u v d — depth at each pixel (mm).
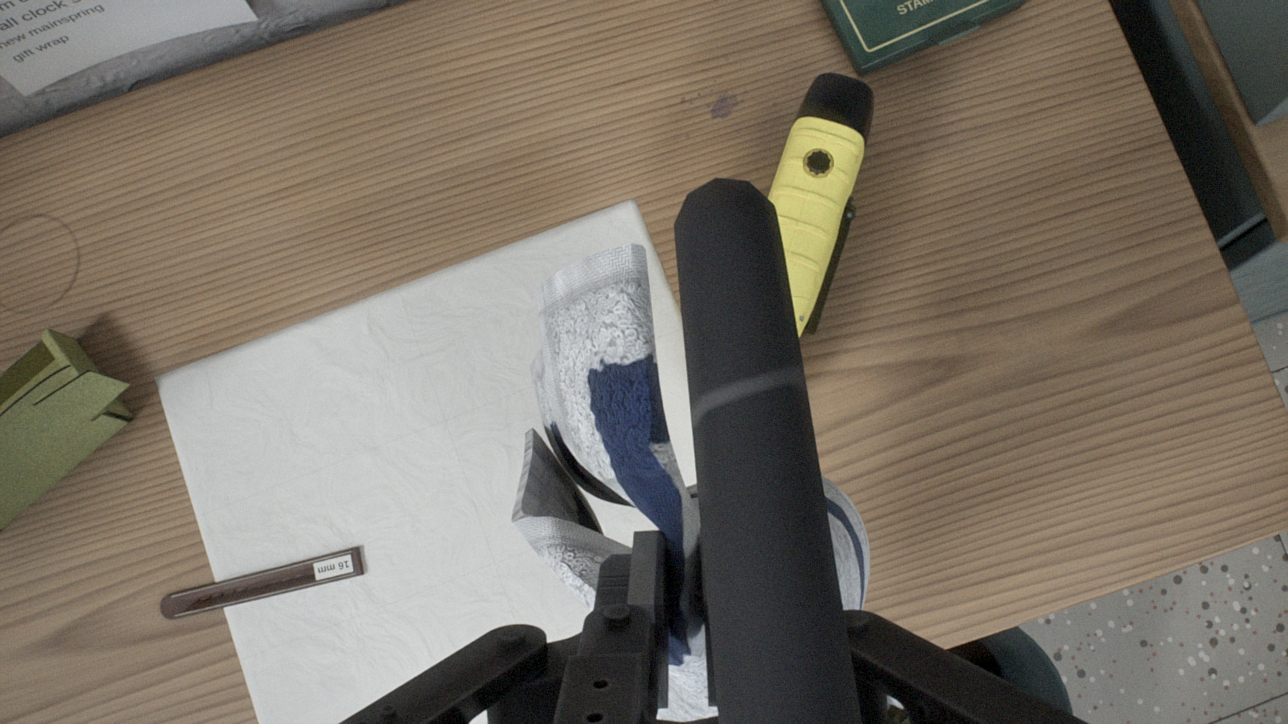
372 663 641
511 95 704
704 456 61
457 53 710
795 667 53
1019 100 690
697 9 710
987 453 650
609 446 250
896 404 657
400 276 684
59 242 697
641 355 244
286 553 654
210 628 648
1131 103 686
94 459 670
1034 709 173
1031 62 694
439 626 643
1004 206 677
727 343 63
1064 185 678
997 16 696
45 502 666
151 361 680
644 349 245
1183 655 1481
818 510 58
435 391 669
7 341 686
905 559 640
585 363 255
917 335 664
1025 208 677
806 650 53
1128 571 634
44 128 712
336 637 644
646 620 206
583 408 257
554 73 705
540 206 689
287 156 702
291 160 701
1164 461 645
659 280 677
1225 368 653
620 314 246
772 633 53
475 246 686
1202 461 644
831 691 52
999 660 1358
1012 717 171
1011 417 653
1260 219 728
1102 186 677
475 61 709
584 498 451
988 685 180
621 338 245
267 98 710
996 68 694
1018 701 175
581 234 684
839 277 673
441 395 669
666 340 670
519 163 695
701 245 68
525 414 664
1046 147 683
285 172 700
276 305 684
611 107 700
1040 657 1204
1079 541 638
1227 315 659
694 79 701
